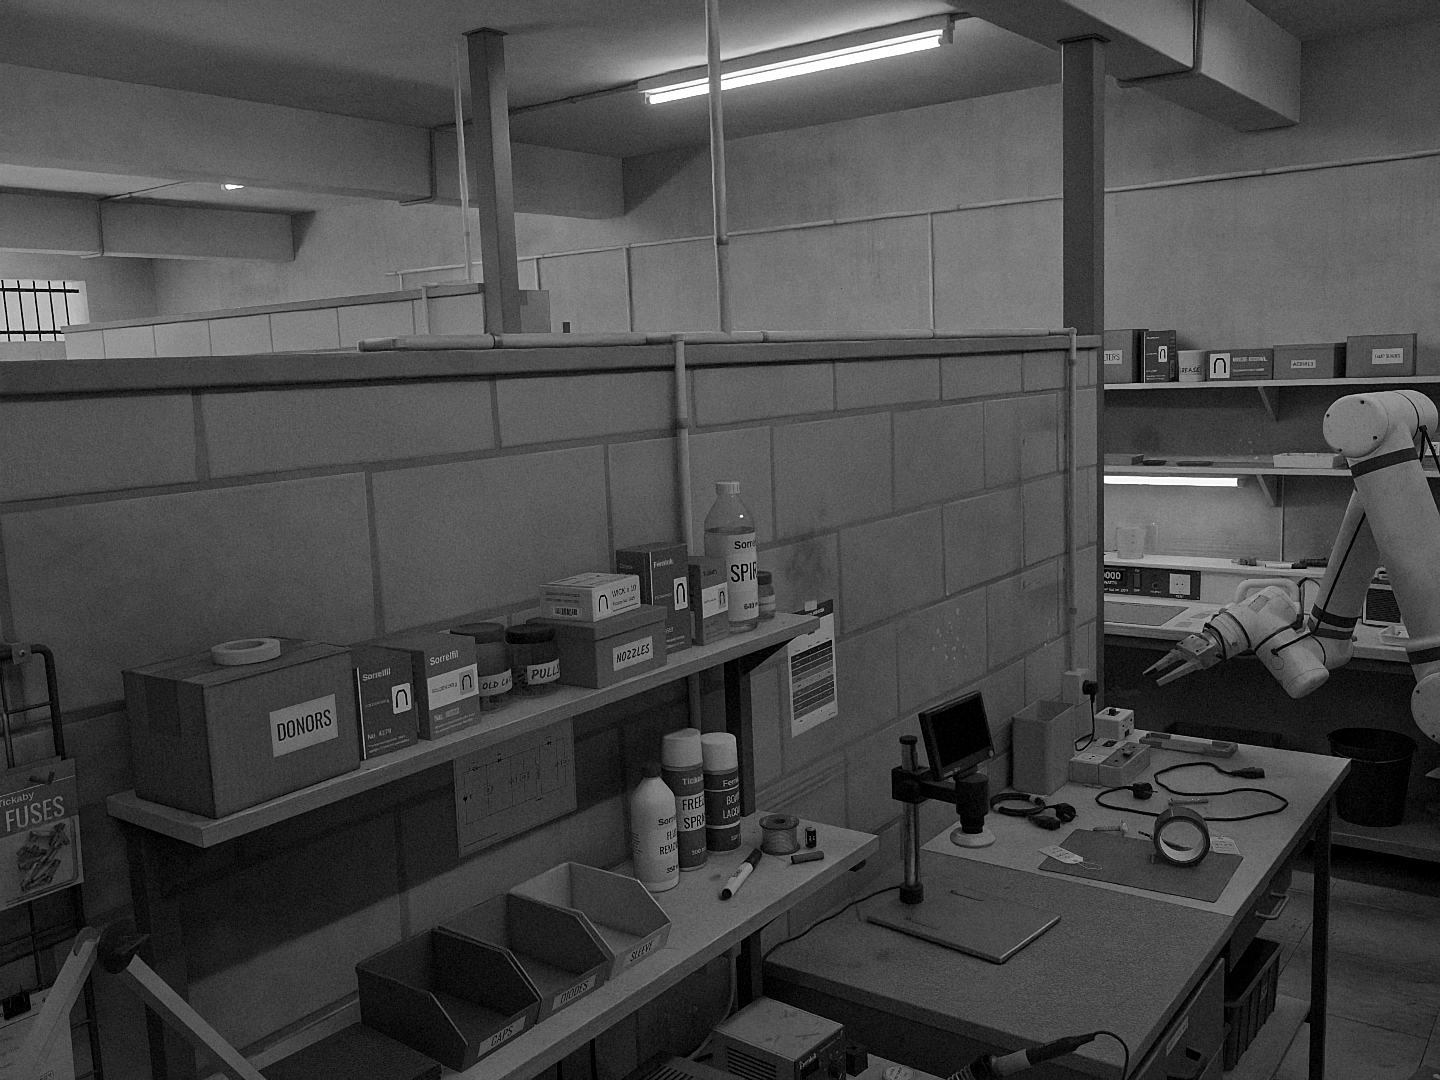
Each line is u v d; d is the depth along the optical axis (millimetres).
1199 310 4791
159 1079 1214
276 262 8093
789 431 2089
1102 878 2343
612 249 6439
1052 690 3055
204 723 1091
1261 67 4063
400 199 5444
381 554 1437
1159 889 2286
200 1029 987
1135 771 2882
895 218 5491
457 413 1516
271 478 1319
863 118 5517
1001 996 1915
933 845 2540
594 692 1483
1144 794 2736
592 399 1703
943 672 2583
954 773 2085
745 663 1925
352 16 3652
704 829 1764
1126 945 2061
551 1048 1317
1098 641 3317
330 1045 1290
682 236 6186
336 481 1383
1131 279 4926
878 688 2371
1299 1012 3003
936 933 2101
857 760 2322
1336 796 4405
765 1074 1766
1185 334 4834
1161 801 2731
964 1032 1857
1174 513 4952
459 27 3816
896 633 2419
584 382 1689
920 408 2450
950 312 5399
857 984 1971
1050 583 3014
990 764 2791
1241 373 4544
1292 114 4410
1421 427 2712
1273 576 4573
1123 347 4762
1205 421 4834
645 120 5388
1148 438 4972
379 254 7534
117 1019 1214
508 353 1558
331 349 4472
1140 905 2206
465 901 1567
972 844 2096
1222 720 4951
